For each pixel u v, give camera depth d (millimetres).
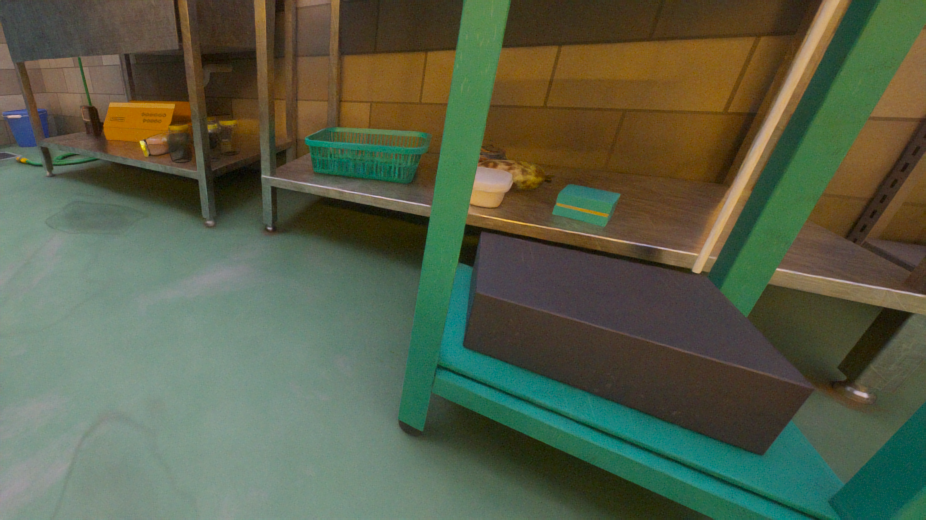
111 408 565
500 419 422
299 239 1105
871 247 794
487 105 324
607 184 931
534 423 399
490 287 455
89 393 592
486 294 442
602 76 1009
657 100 962
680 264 604
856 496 286
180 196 1515
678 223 700
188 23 970
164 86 2097
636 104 988
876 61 357
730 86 881
